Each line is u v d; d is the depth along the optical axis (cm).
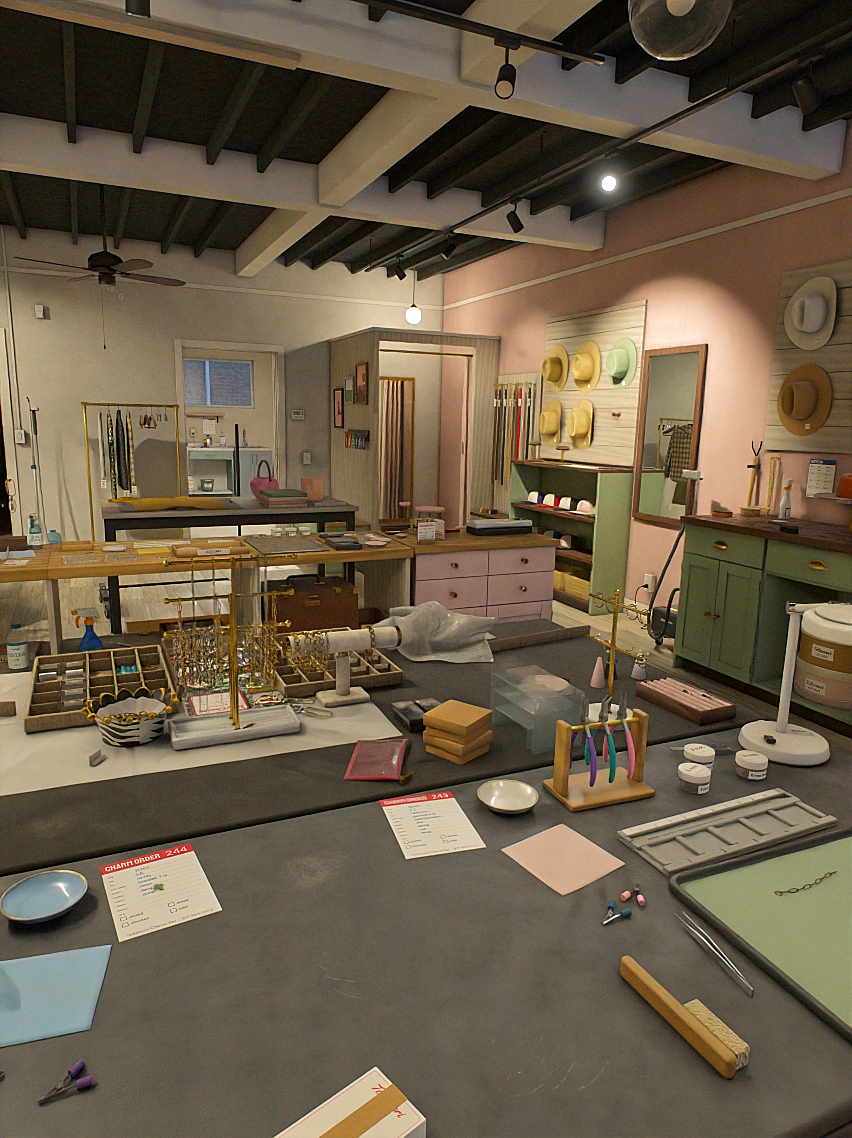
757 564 384.2
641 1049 64.4
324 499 508.9
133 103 385.7
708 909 82.5
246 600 306.4
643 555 550.9
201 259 713.7
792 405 414.7
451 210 514.7
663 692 143.1
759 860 91.9
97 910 80.7
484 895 84.8
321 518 468.2
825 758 119.5
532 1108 58.6
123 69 347.8
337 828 97.9
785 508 421.9
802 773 116.5
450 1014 67.7
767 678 397.2
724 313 467.9
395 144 371.4
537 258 651.3
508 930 79.0
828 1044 65.3
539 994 70.3
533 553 340.8
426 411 839.5
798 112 372.9
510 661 168.0
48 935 76.7
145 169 433.8
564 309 620.2
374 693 146.6
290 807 103.1
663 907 83.4
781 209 425.1
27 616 528.2
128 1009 67.4
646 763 118.7
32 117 407.1
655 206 516.8
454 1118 57.6
